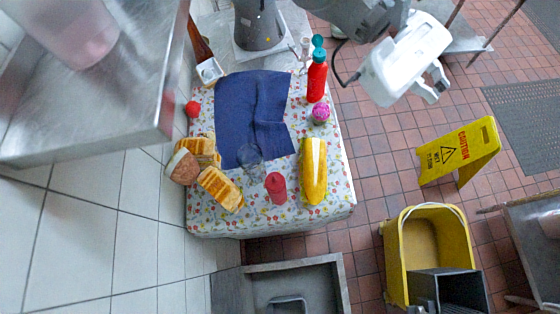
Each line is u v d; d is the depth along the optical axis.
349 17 0.317
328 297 1.281
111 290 0.347
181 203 0.695
